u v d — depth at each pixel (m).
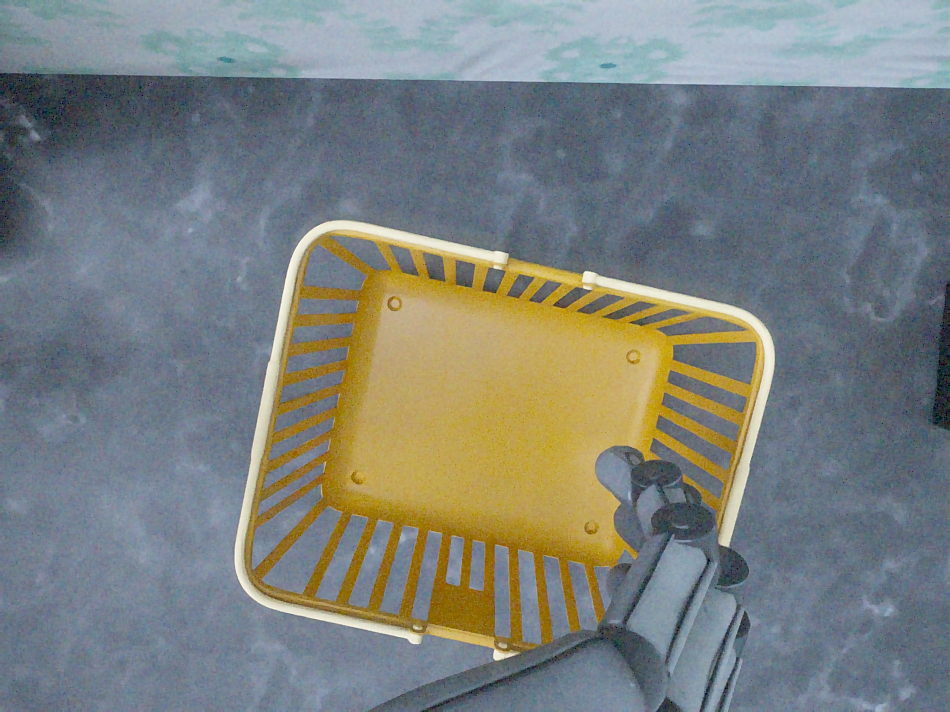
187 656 0.325
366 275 0.290
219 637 0.324
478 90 0.297
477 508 0.314
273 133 0.299
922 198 0.302
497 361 0.307
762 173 0.301
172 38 0.251
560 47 0.254
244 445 0.314
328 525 0.318
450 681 0.108
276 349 0.226
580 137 0.299
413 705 0.104
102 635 0.324
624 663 0.110
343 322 0.280
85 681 0.326
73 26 0.241
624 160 0.300
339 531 0.287
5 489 0.316
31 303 0.307
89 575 0.320
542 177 0.301
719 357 0.310
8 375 0.310
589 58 0.266
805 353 0.310
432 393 0.308
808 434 0.314
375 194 0.302
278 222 0.303
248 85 0.297
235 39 0.251
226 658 0.325
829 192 0.302
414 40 0.249
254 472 0.230
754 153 0.300
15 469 0.315
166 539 0.319
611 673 0.108
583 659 0.109
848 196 0.302
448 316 0.304
